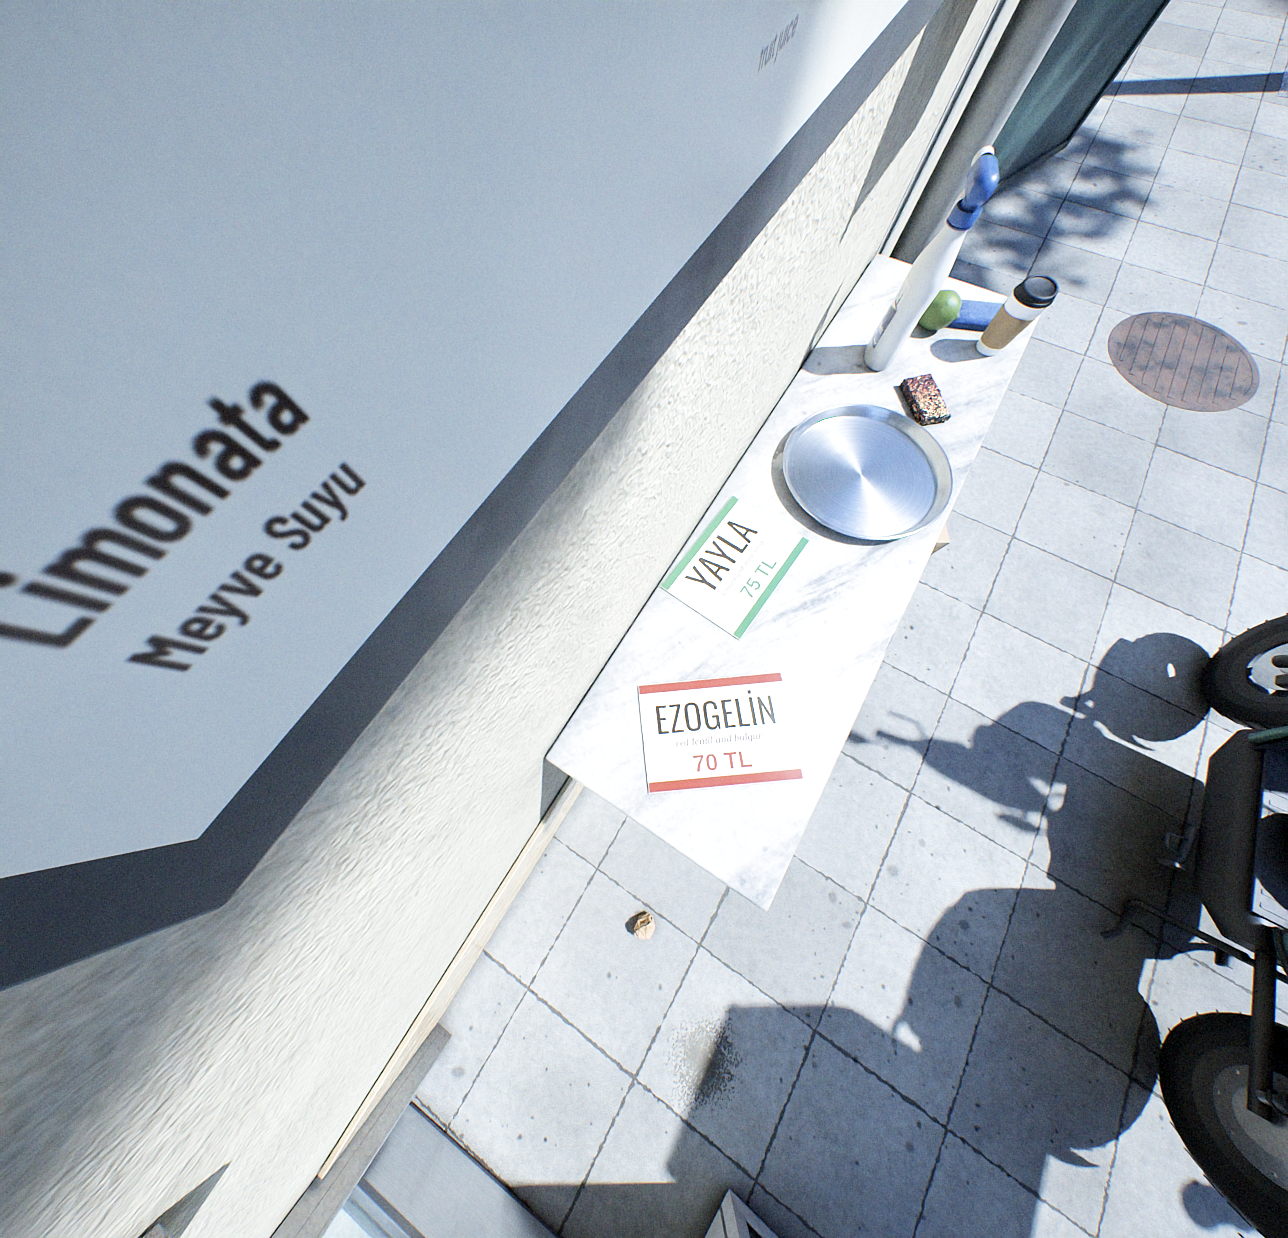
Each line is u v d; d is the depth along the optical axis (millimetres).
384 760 206
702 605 619
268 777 98
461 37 57
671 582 632
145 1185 220
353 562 86
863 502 667
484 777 373
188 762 77
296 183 50
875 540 647
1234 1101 945
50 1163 150
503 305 86
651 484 352
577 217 90
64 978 117
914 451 694
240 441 59
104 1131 167
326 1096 490
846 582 626
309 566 78
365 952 337
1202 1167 947
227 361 53
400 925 385
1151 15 1873
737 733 558
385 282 64
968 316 768
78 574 51
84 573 52
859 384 747
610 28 75
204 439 55
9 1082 119
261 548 69
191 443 54
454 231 69
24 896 66
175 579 61
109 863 75
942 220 842
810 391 746
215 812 89
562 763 558
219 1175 311
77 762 62
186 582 62
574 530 262
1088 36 1711
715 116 114
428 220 65
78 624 54
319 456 69
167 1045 174
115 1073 155
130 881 80
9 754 55
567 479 220
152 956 141
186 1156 245
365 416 73
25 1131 133
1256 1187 875
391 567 96
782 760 545
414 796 261
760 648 598
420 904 408
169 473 54
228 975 186
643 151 97
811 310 576
